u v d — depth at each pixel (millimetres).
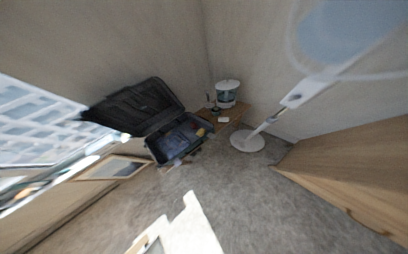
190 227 649
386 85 302
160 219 719
